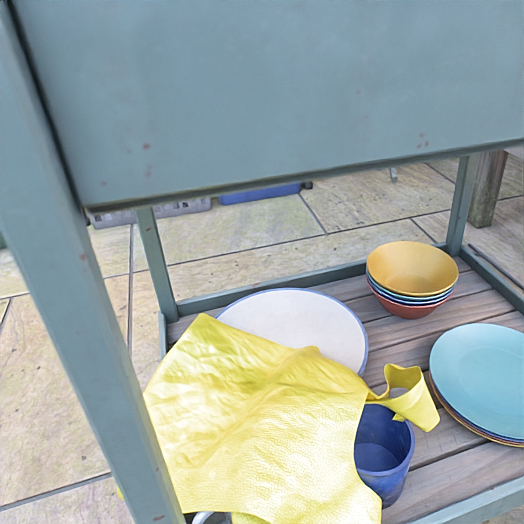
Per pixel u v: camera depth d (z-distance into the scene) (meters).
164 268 0.676
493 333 0.663
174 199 0.207
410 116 0.214
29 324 1.078
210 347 0.627
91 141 0.172
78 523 0.692
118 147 0.177
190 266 1.274
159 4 0.157
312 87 0.191
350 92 0.198
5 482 0.749
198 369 0.601
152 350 0.999
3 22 0.138
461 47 0.205
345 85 0.195
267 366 0.621
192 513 0.478
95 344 0.204
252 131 0.192
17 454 0.791
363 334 0.655
